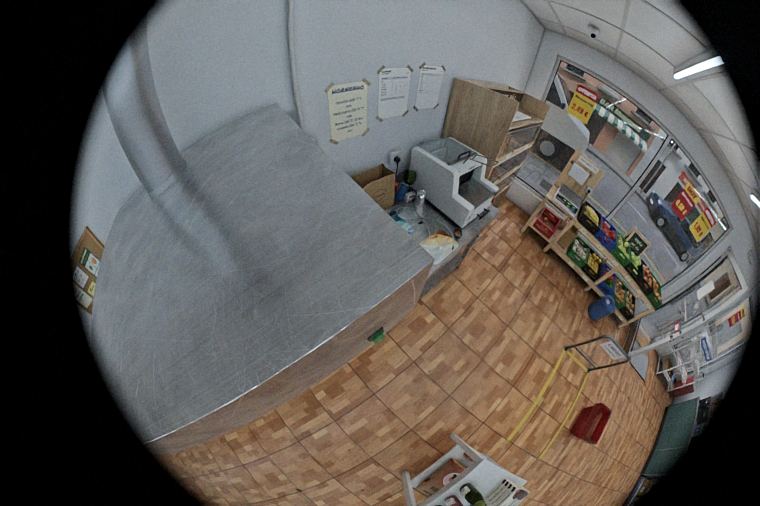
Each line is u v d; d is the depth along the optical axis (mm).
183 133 287
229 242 171
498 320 1743
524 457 797
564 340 1606
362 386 1243
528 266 2193
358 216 222
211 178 236
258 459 473
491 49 1039
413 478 657
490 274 2068
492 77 1311
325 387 1173
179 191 203
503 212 2737
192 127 309
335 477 611
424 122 1224
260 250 174
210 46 173
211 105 327
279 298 149
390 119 1019
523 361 1477
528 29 1028
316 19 372
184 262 135
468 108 1141
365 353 1428
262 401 125
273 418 843
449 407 1198
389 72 779
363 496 512
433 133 1372
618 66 783
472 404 1218
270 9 227
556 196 1927
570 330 1681
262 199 219
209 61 211
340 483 575
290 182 246
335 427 958
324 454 756
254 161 274
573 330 1680
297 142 320
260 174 252
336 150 918
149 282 91
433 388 1302
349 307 158
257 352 113
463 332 1646
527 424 1048
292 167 268
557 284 2067
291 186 241
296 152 297
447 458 792
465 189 1240
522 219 2710
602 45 690
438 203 1250
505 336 1640
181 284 118
